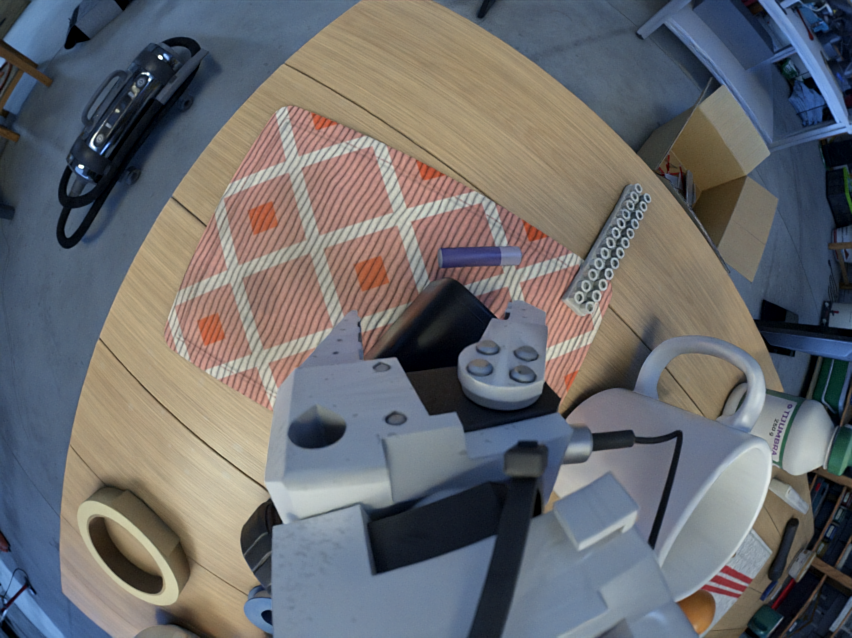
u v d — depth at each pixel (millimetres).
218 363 178
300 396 78
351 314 146
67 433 848
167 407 178
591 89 992
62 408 842
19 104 641
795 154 1195
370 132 182
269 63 868
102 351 169
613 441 83
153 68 606
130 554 177
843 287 1304
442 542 52
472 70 185
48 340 819
